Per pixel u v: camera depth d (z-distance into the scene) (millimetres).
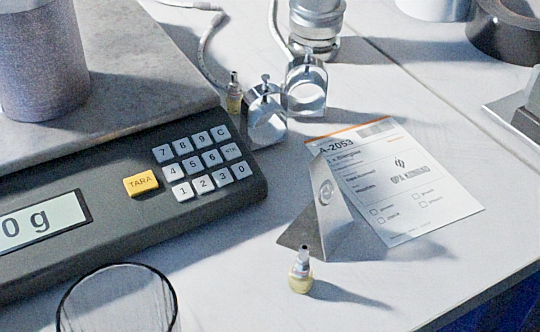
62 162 466
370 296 448
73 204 447
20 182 449
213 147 499
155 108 495
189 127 505
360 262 472
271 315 433
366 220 504
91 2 624
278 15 759
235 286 450
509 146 585
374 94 640
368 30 740
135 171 473
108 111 490
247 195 488
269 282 454
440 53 707
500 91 653
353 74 667
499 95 648
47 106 468
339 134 586
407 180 542
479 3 702
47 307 431
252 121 539
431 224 503
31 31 423
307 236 488
